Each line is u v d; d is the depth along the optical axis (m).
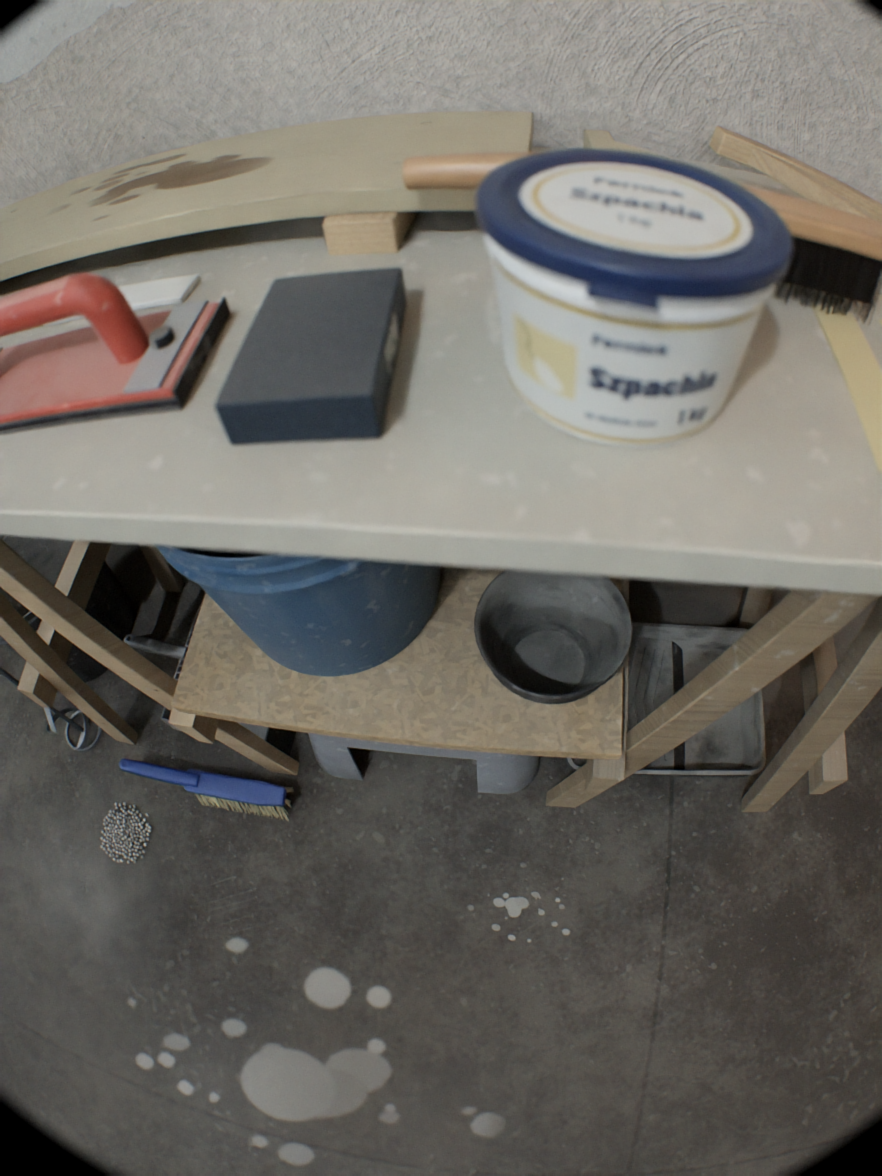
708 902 0.742
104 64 0.378
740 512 0.222
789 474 0.231
